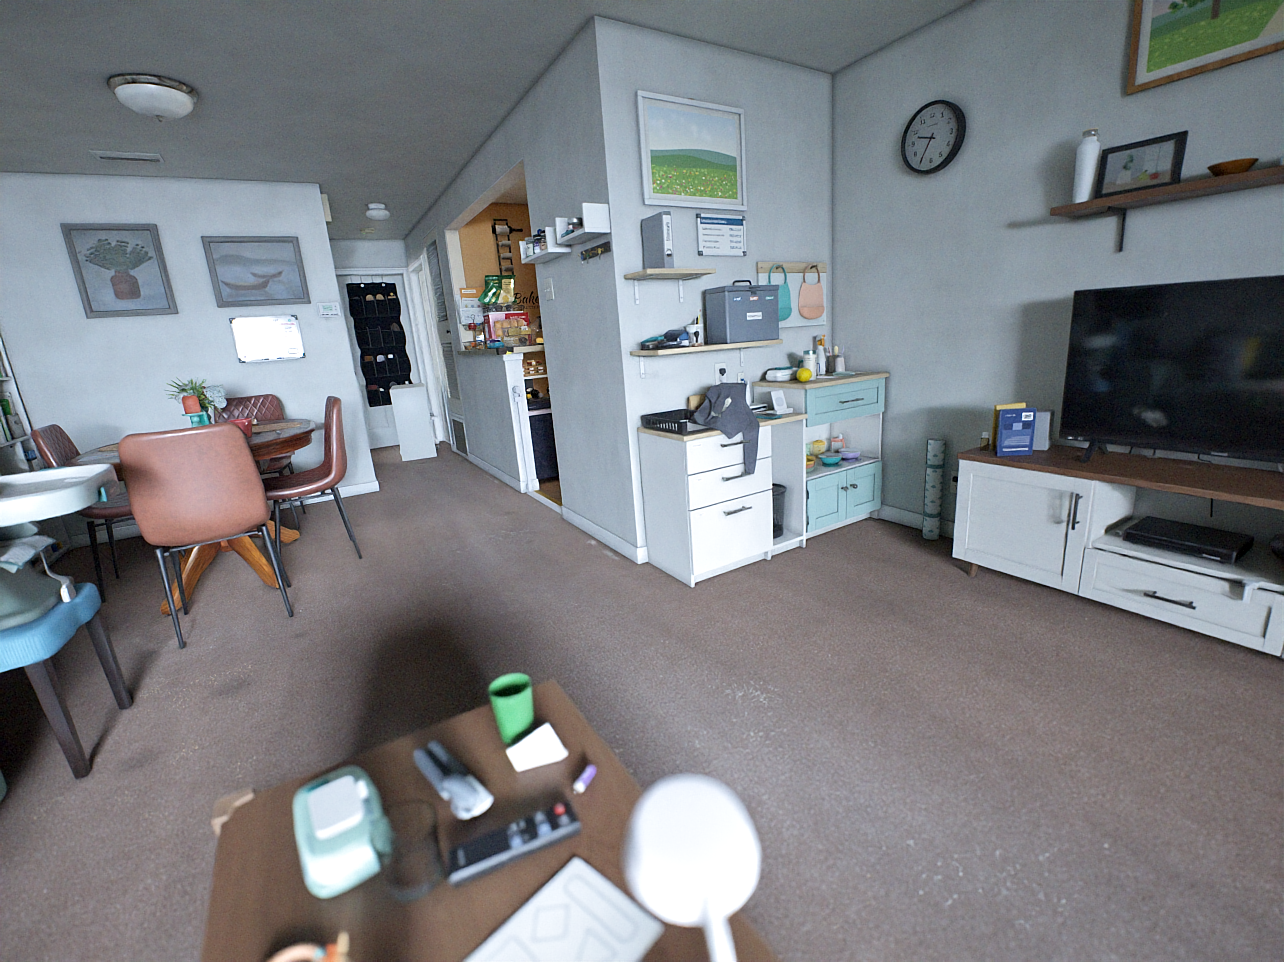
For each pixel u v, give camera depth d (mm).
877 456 3147
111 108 2637
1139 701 1594
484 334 4811
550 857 758
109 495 1651
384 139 3389
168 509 2175
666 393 2758
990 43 2285
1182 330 1800
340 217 5216
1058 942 997
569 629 2254
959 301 2618
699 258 2718
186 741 1722
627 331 2585
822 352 3136
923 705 1659
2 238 3325
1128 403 1966
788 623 2178
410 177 4189
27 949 1097
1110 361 1988
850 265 3088
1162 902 1046
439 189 4575
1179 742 1430
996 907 1070
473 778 884
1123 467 1959
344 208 4909
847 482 3002
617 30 2304
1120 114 1978
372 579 2890
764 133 2785
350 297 6403
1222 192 1782
